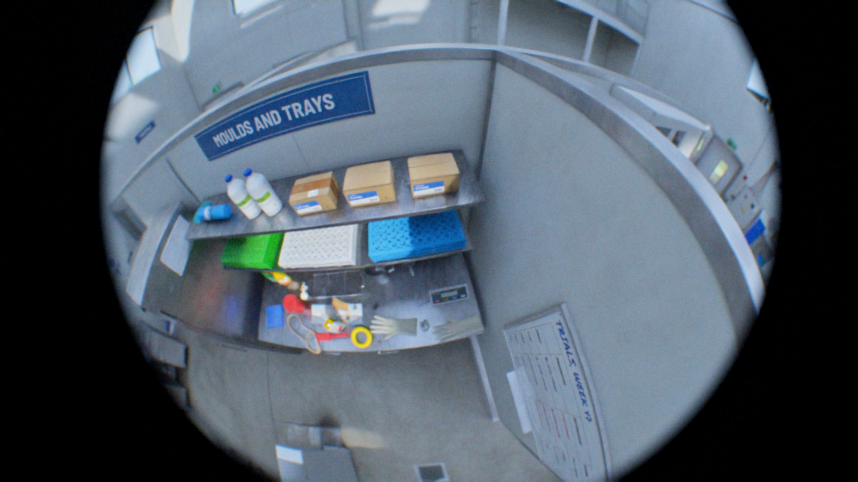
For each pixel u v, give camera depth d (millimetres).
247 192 568
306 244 896
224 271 837
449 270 1311
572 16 3274
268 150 670
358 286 1288
